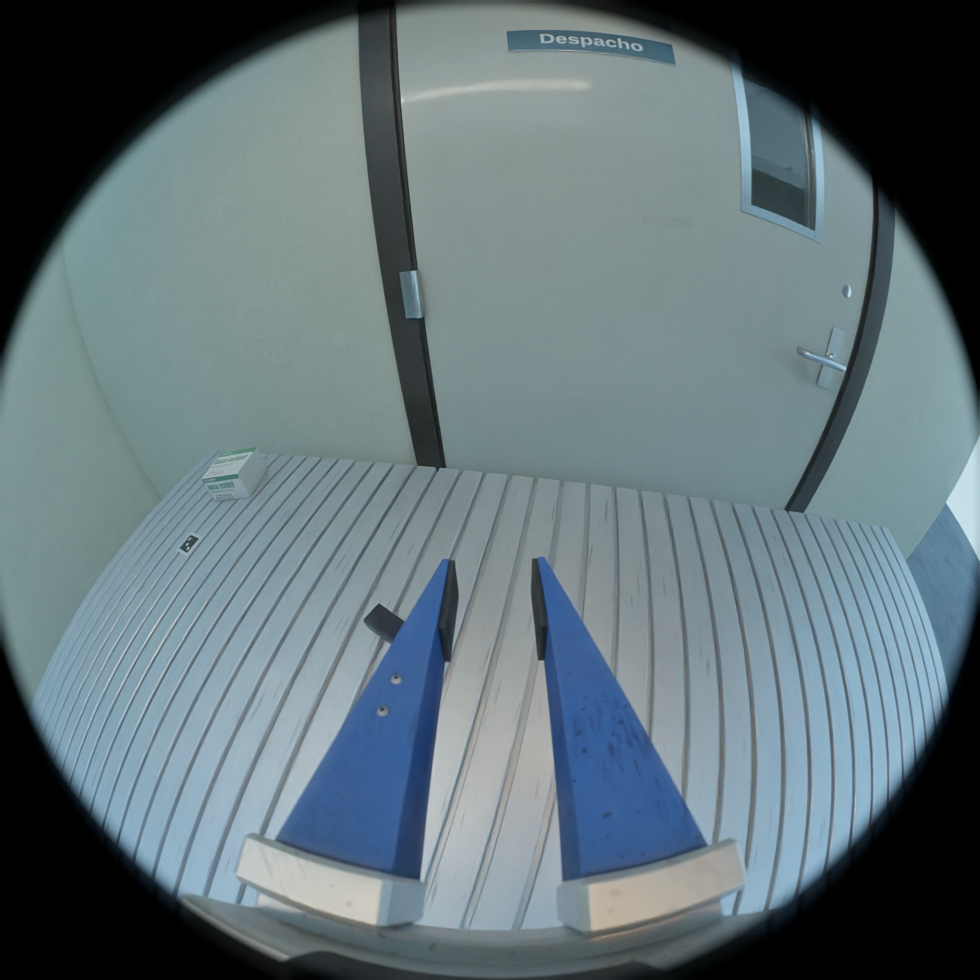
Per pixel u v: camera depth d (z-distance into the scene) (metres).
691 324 0.549
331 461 0.735
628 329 0.593
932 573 0.886
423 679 0.075
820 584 0.397
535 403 0.750
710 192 0.361
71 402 0.800
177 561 0.525
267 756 0.289
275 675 0.374
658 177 0.375
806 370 0.517
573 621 0.090
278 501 0.643
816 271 0.370
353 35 0.182
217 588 0.483
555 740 0.071
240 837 0.199
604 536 0.528
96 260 0.500
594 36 0.173
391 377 0.769
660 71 0.203
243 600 0.463
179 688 0.341
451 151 0.410
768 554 0.472
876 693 0.228
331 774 0.050
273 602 0.462
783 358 0.523
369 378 0.780
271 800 0.248
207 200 0.453
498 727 0.331
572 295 0.574
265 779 0.266
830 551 0.440
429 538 0.565
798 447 0.640
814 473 0.657
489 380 0.733
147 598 0.452
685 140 0.303
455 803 0.275
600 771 0.051
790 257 0.379
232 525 0.597
